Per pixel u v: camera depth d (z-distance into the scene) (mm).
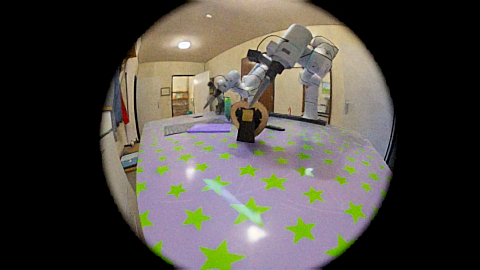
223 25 1514
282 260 72
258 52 326
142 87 2316
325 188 186
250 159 317
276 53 309
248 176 243
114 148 374
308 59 351
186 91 5316
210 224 124
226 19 1314
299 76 890
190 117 1155
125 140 1104
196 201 162
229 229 120
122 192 320
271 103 2324
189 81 5179
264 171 261
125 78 798
